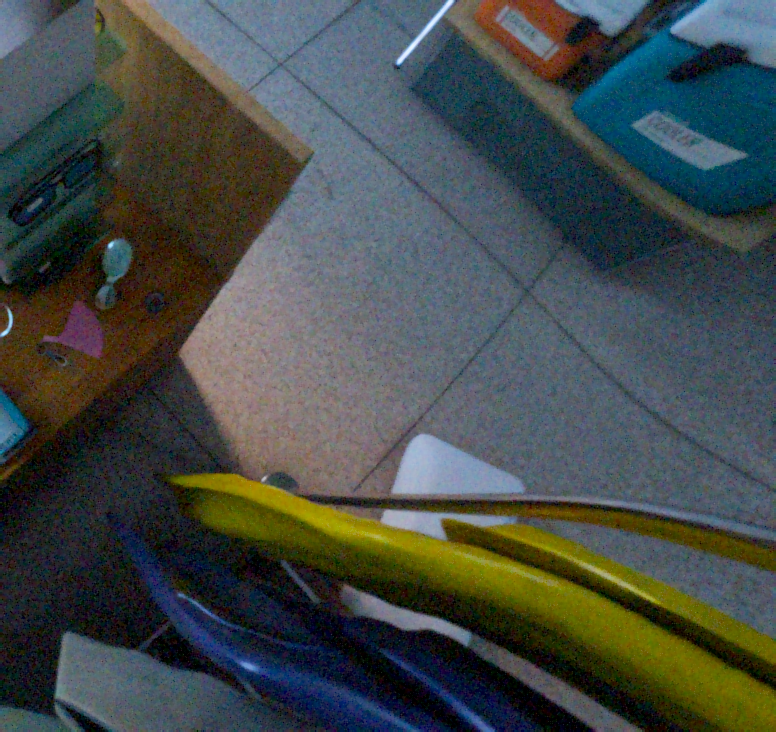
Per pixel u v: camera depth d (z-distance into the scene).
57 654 1.525
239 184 0.790
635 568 1.569
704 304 1.791
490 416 1.697
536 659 0.597
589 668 0.407
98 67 0.887
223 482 0.699
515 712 0.368
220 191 0.843
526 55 1.603
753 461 1.658
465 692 0.375
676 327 1.769
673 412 1.691
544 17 1.481
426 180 1.922
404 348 1.760
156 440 1.687
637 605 0.366
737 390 1.714
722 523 0.460
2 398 0.958
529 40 1.565
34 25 0.527
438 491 1.530
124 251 1.059
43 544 1.609
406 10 2.125
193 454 1.676
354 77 2.038
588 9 1.386
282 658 0.396
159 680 0.692
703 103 1.343
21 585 1.578
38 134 0.682
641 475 1.638
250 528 0.693
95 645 0.787
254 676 0.380
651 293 1.802
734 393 1.711
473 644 1.510
